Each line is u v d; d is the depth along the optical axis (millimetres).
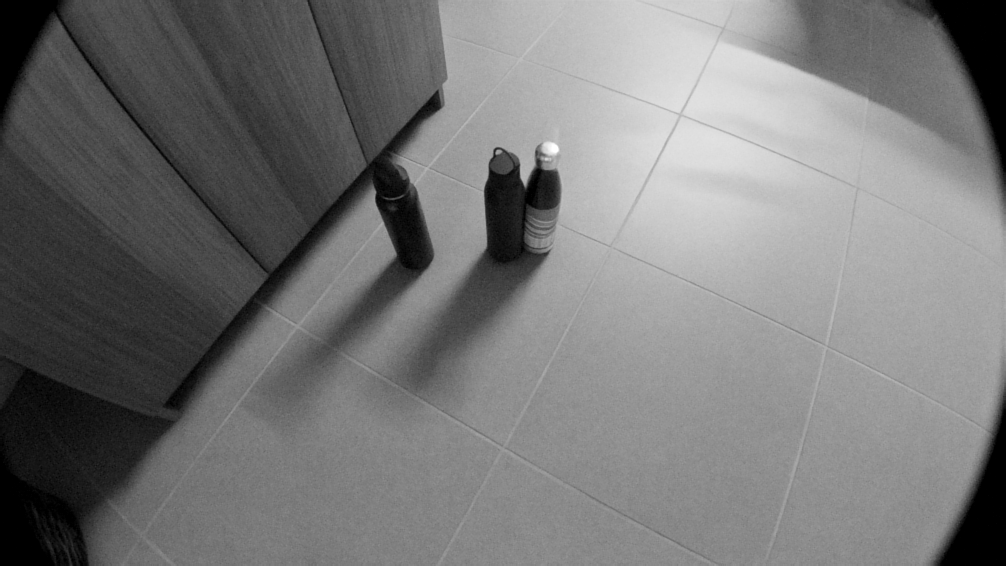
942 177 1002
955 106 1137
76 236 471
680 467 724
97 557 660
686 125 1078
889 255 898
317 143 772
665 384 788
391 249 933
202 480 727
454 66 1198
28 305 444
